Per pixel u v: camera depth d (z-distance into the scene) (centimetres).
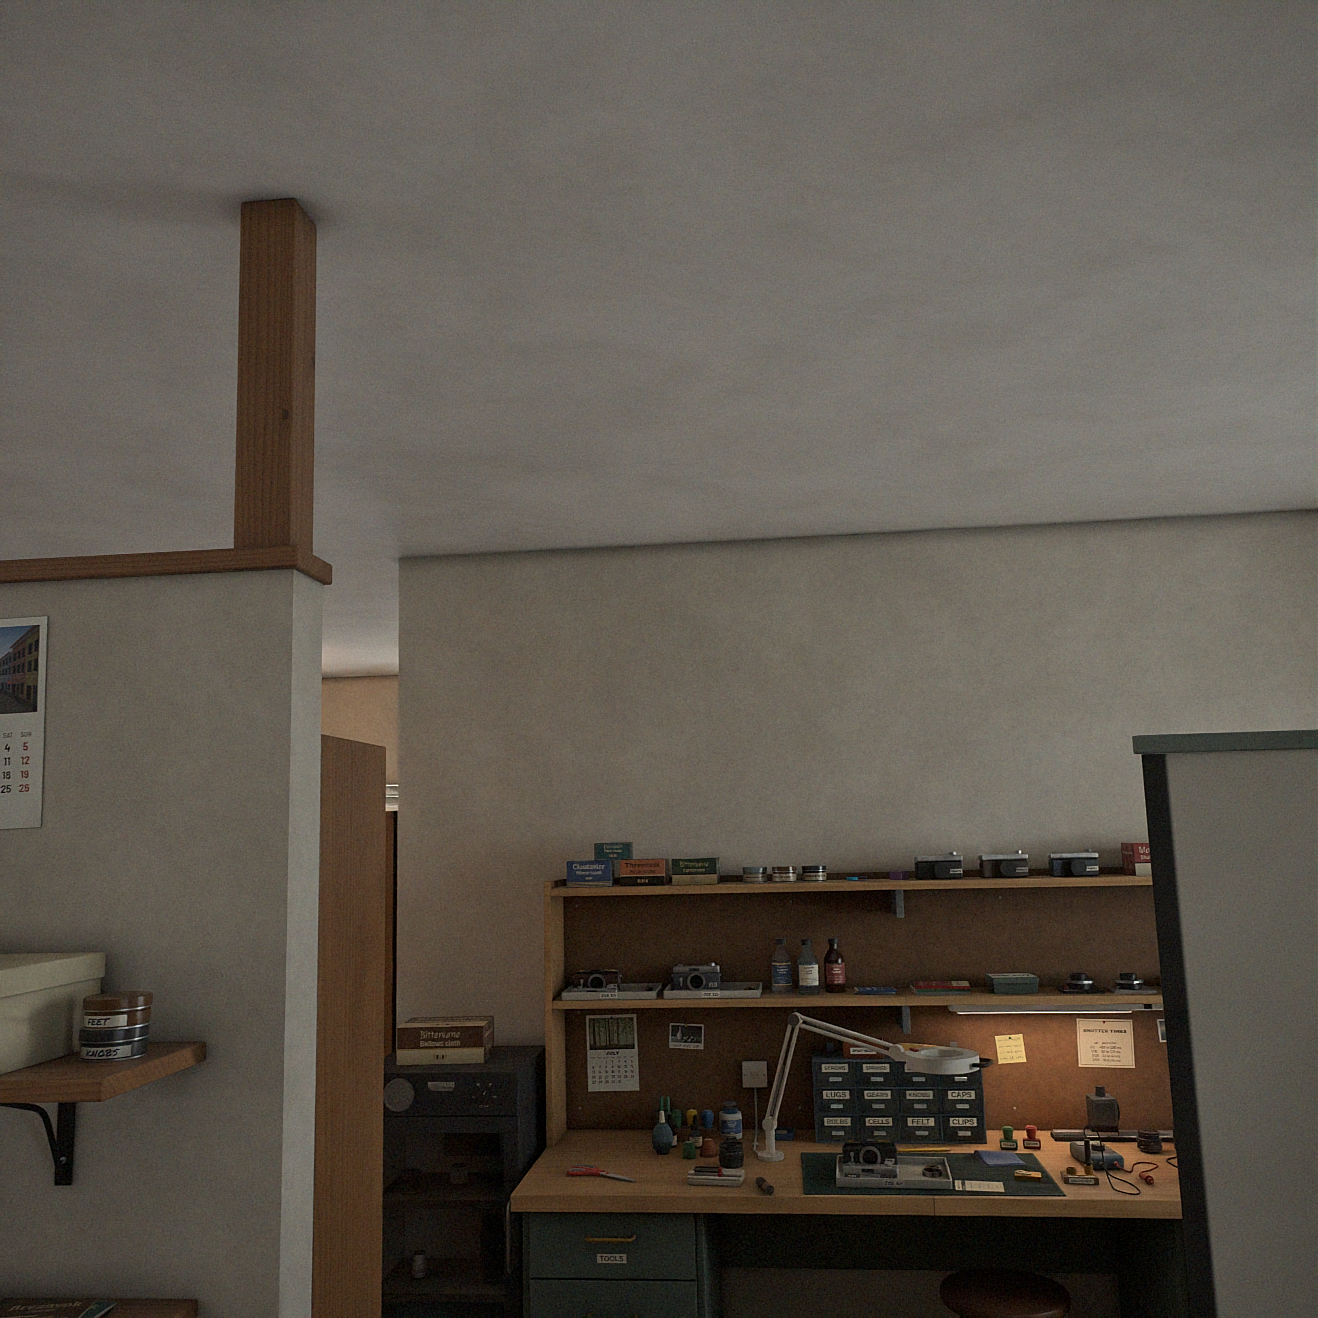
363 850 178.6
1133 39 137.5
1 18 129.4
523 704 369.4
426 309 202.0
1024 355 228.9
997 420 265.3
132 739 156.5
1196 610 350.6
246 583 157.7
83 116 146.8
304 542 163.8
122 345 213.7
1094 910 340.7
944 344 222.5
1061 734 350.0
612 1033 350.9
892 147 157.6
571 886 344.4
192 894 152.7
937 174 164.5
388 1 127.9
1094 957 339.0
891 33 135.1
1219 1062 134.5
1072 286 200.0
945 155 159.9
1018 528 359.8
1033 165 163.0
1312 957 135.0
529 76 140.9
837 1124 326.1
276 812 153.0
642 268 189.3
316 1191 156.7
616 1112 347.8
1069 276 196.3
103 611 159.5
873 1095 326.1
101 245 178.1
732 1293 339.0
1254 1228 131.9
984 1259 328.2
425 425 258.6
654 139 154.3
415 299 198.1
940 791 351.6
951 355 227.8
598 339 216.0
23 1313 139.5
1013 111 150.5
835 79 143.1
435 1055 326.7
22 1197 149.7
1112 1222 326.0
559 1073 341.8
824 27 133.8
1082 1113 333.7
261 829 152.9
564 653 370.1
